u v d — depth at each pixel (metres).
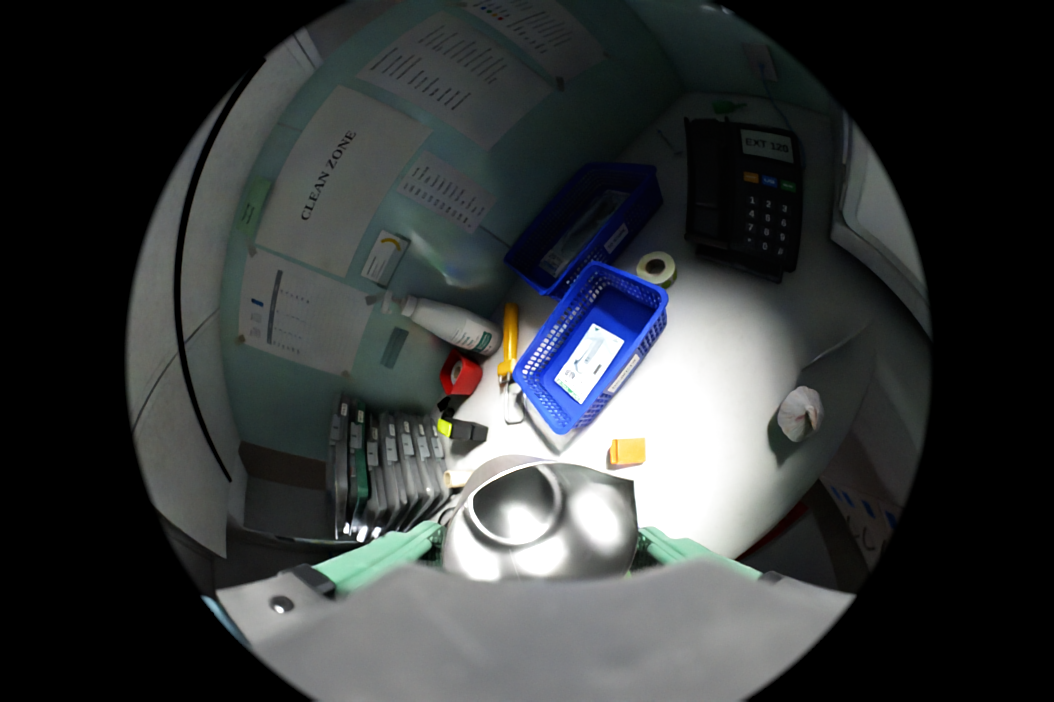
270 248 0.179
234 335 0.189
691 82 0.189
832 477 0.181
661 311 0.197
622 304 0.289
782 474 0.107
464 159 0.275
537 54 0.150
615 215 0.250
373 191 0.238
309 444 0.428
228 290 0.146
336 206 0.217
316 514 0.905
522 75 0.184
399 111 0.165
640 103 0.270
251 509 0.481
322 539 0.795
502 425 0.386
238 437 0.254
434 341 0.474
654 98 0.260
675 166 0.263
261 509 0.555
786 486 0.099
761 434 0.138
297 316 0.273
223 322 0.158
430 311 0.348
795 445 0.105
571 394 0.303
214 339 0.140
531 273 0.443
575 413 0.296
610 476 0.081
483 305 0.480
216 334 0.145
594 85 0.224
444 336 0.384
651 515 0.190
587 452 0.269
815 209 0.085
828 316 0.093
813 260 0.104
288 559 0.631
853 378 0.061
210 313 0.114
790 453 0.107
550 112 0.258
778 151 0.064
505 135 0.269
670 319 0.240
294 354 0.303
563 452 0.292
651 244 0.278
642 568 0.060
